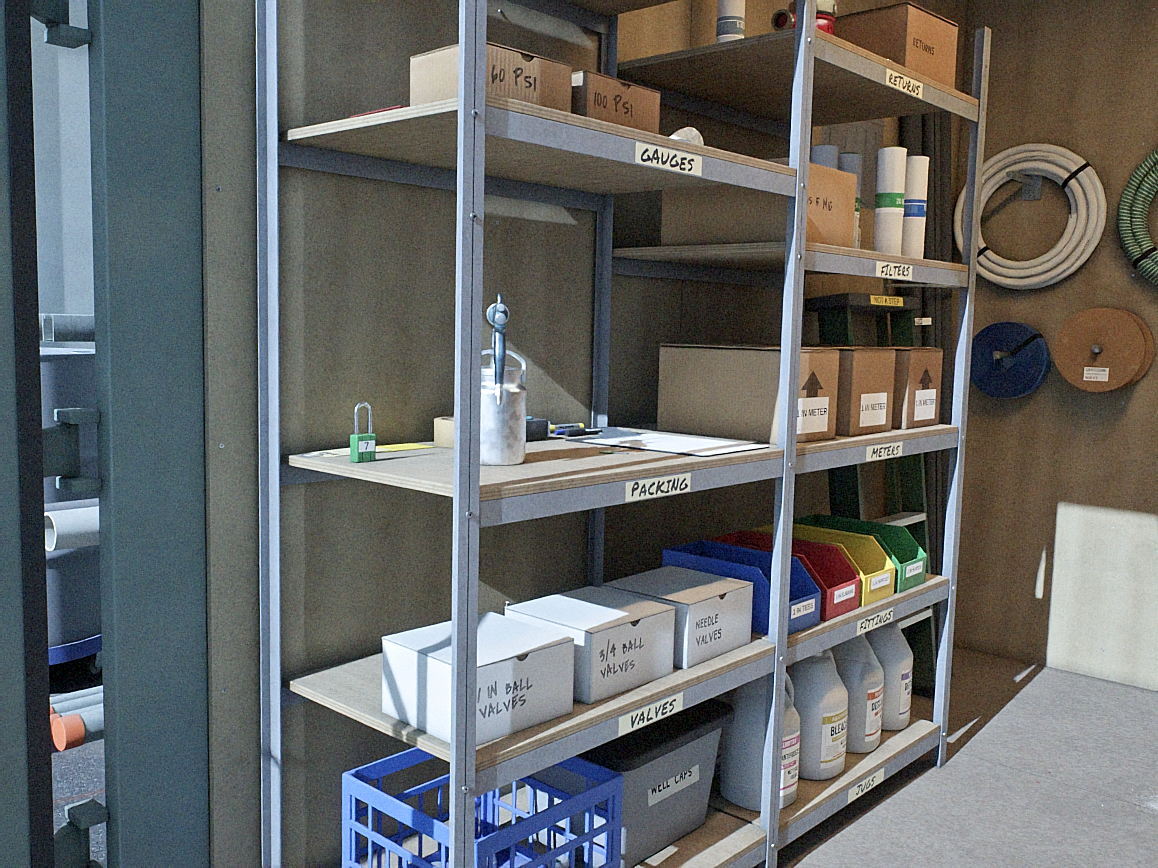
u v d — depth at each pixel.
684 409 2.211
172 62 1.561
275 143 1.645
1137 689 3.301
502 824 2.067
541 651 1.578
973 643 3.675
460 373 1.359
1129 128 3.245
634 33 2.306
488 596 2.125
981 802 2.477
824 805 2.225
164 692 1.639
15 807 1.474
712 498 2.686
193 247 1.610
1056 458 3.449
